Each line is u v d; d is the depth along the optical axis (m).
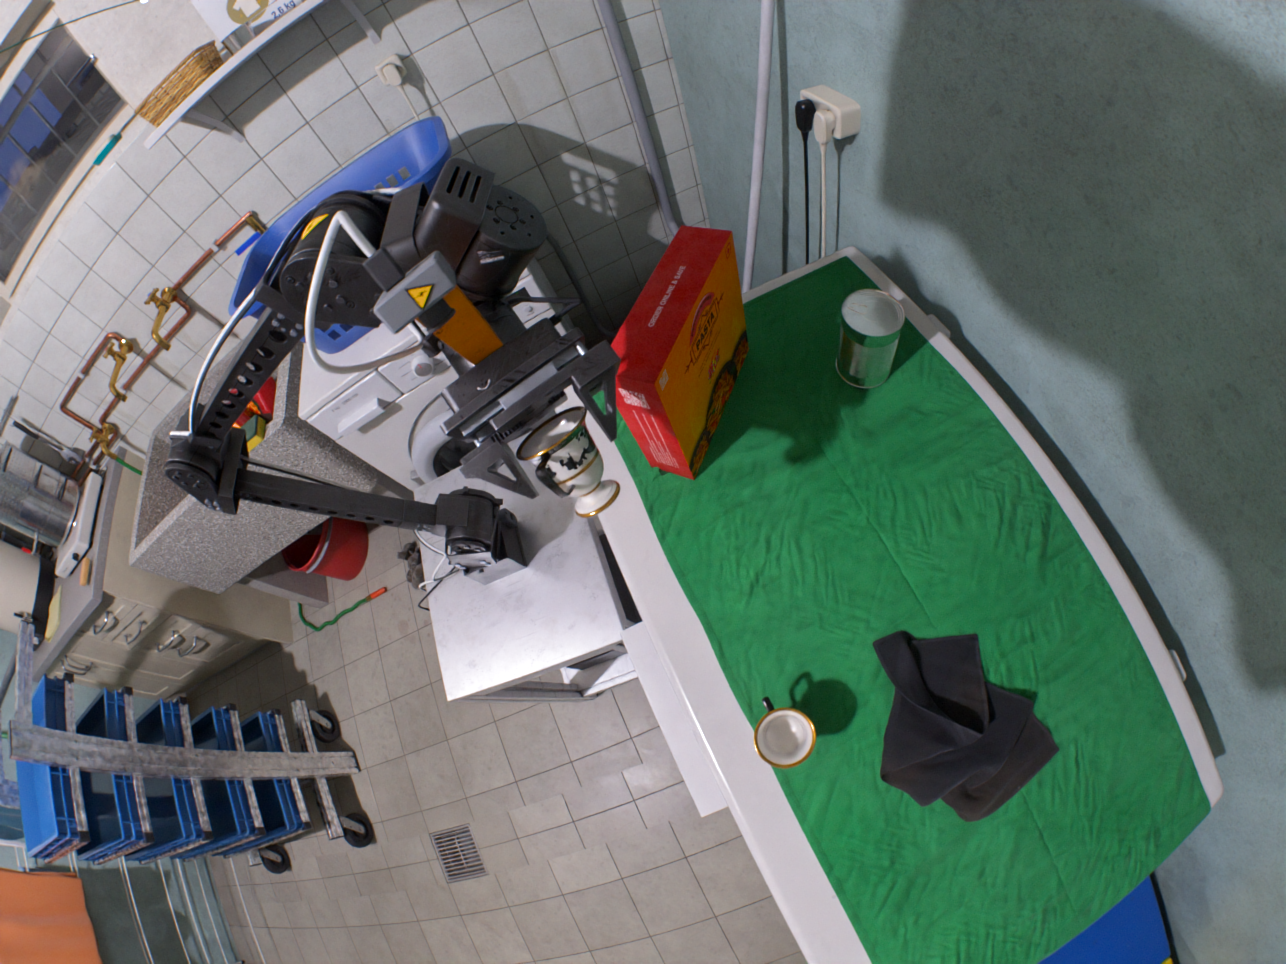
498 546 0.760
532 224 0.270
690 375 0.502
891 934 0.350
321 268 0.178
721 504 0.597
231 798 0.880
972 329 0.689
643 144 1.263
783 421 0.621
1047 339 0.538
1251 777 0.288
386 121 0.925
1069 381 0.531
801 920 0.382
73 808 0.422
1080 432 0.548
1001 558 0.487
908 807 0.409
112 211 0.647
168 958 0.749
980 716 0.412
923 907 0.355
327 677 1.570
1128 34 0.195
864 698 0.469
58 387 0.827
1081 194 0.367
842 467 0.579
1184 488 0.388
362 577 1.712
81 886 0.499
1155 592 0.480
